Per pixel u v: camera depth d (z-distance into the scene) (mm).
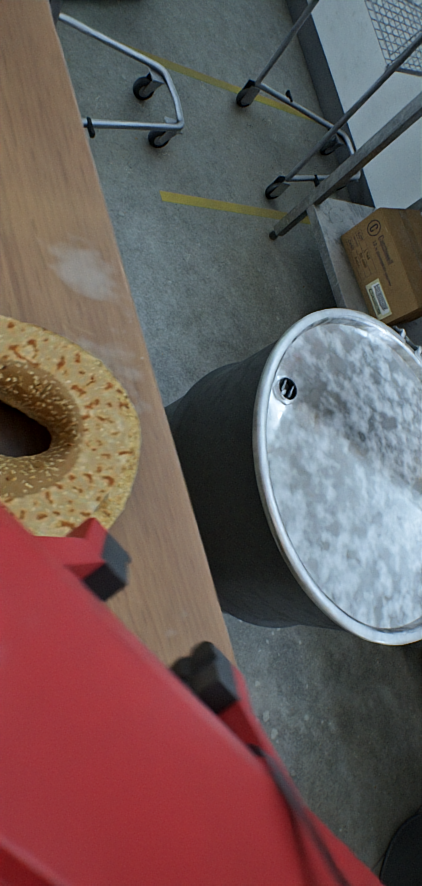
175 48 1705
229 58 1883
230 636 1273
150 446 245
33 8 266
